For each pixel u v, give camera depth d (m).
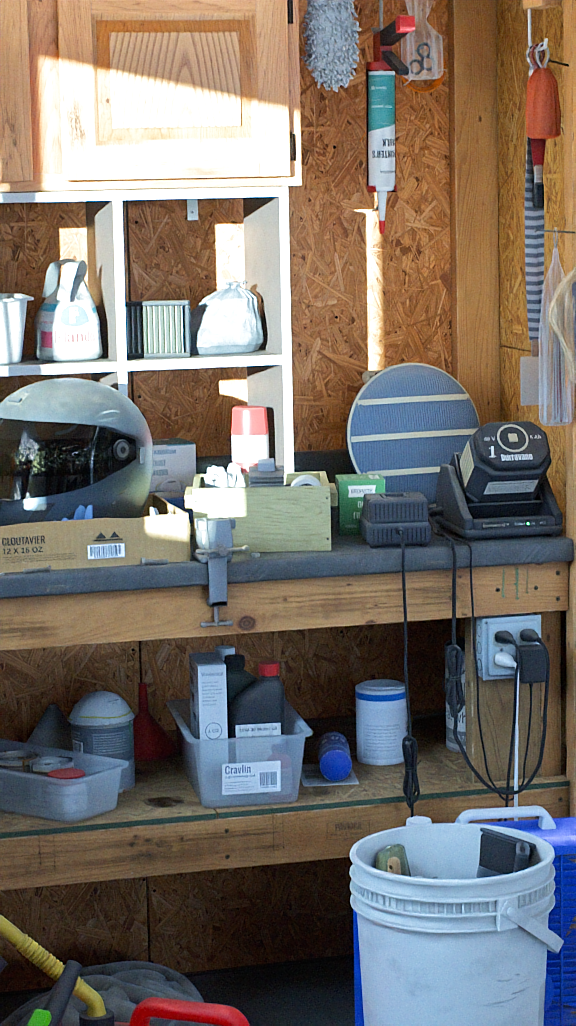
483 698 4.117
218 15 4.092
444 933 3.359
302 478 4.015
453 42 4.509
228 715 4.083
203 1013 3.508
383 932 3.408
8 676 4.478
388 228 4.560
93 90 4.050
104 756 4.096
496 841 3.571
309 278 4.531
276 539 3.990
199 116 4.105
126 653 4.533
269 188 4.154
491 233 4.576
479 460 4.043
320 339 4.553
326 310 4.549
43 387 3.918
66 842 3.912
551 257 4.325
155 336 4.195
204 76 4.098
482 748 4.057
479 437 4.043
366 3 4.490
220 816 3.976
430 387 4.361
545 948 3.466
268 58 4.123
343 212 4.532
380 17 4.259
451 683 4.024
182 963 4.646
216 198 4.463
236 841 3.990
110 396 3.943
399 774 4.203
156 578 3.872
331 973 4.651
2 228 4.364
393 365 4.599
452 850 3.632
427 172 4.566
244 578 3.912
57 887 4.558
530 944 3.413
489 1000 3.384
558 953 3.762
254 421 4.226
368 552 3.971
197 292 4.477
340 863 4.706
